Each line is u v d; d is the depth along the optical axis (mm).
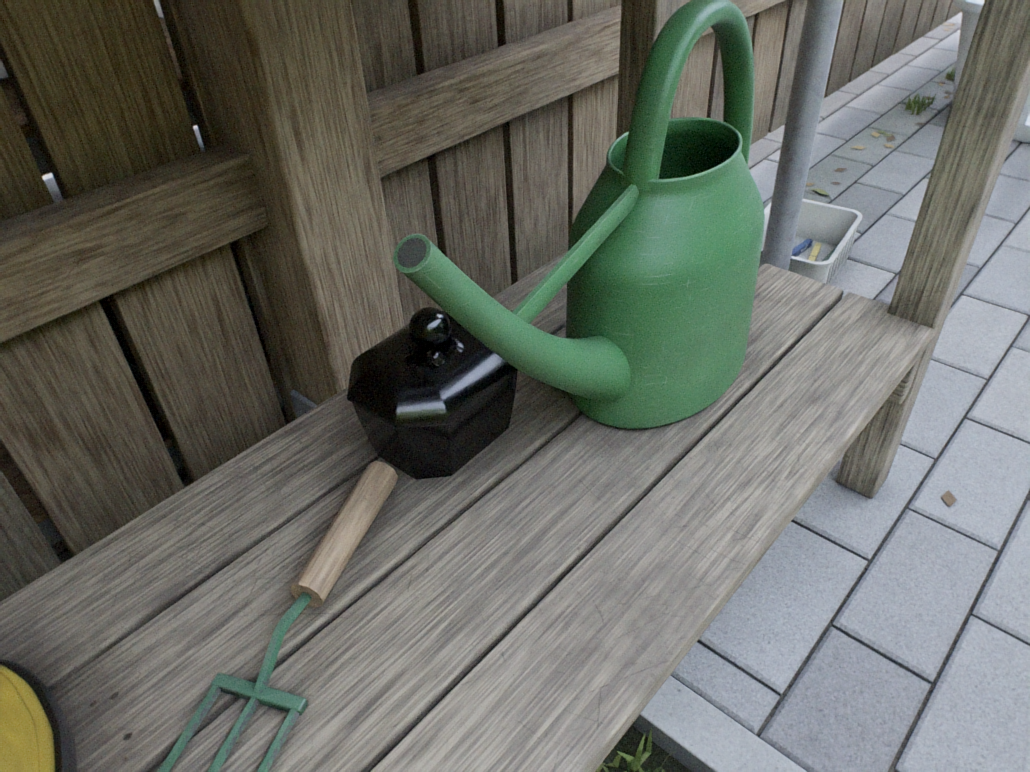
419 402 547
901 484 896
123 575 538
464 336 593
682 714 690
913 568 803
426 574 528
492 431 618
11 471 829
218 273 743
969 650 727
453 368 564
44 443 679
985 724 672
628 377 595
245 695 456
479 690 460
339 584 525
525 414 656
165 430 872
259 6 572
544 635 487
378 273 769
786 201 1071
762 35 1379
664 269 546
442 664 474
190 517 578
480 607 506
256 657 483
